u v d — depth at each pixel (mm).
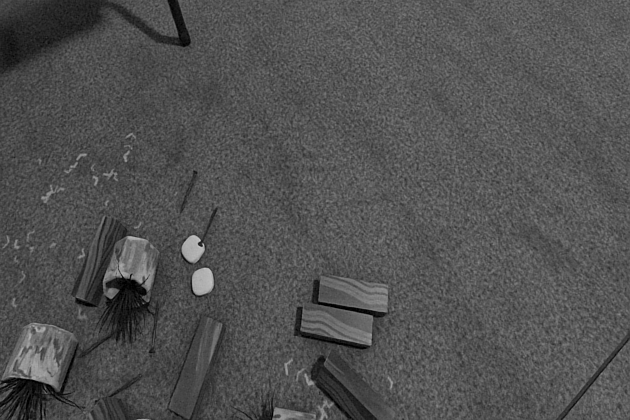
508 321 624
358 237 682
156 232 686
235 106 798
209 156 749
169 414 570
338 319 594
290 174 733
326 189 720
